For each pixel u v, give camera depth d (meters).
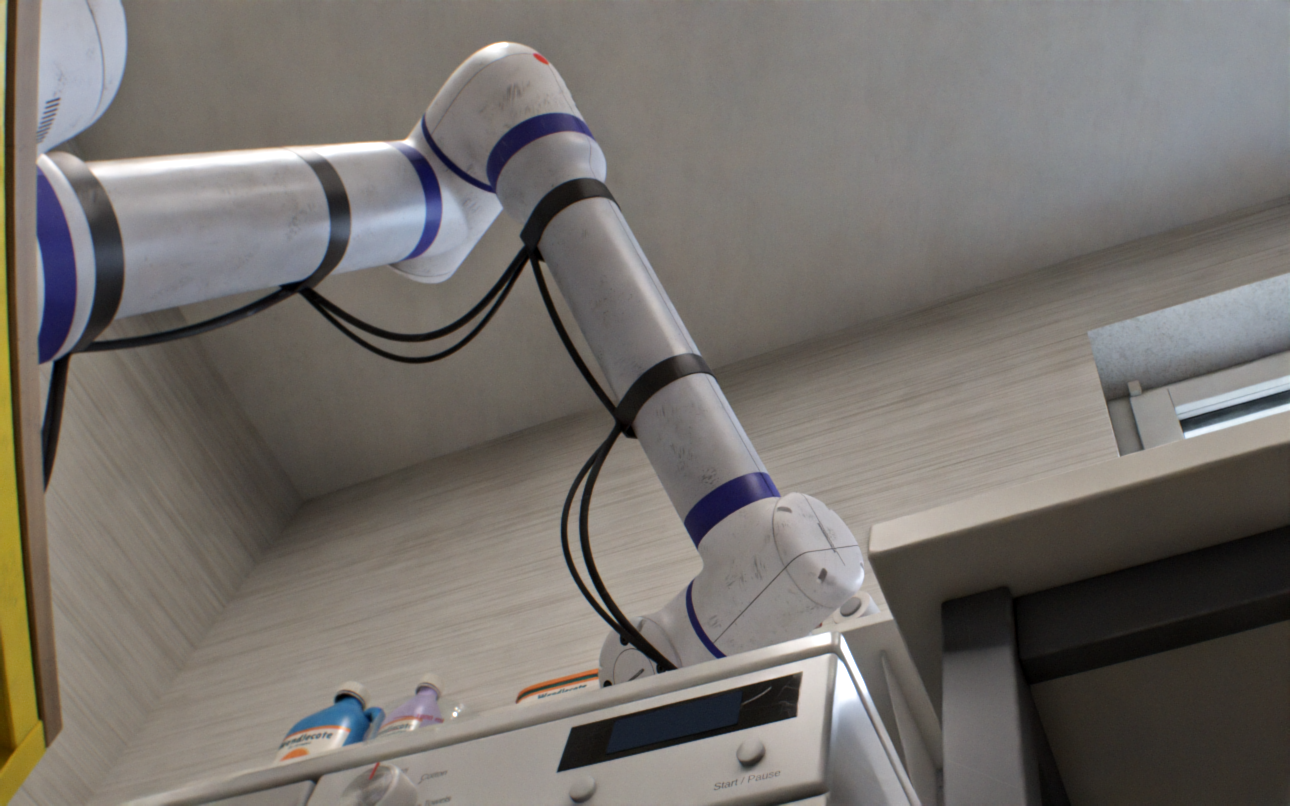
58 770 1.981
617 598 2.007
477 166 1.101
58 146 2.307
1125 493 0.593
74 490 2.178
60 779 1.980
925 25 2.267
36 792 1.921
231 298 2.578
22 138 0.361
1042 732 0.670
